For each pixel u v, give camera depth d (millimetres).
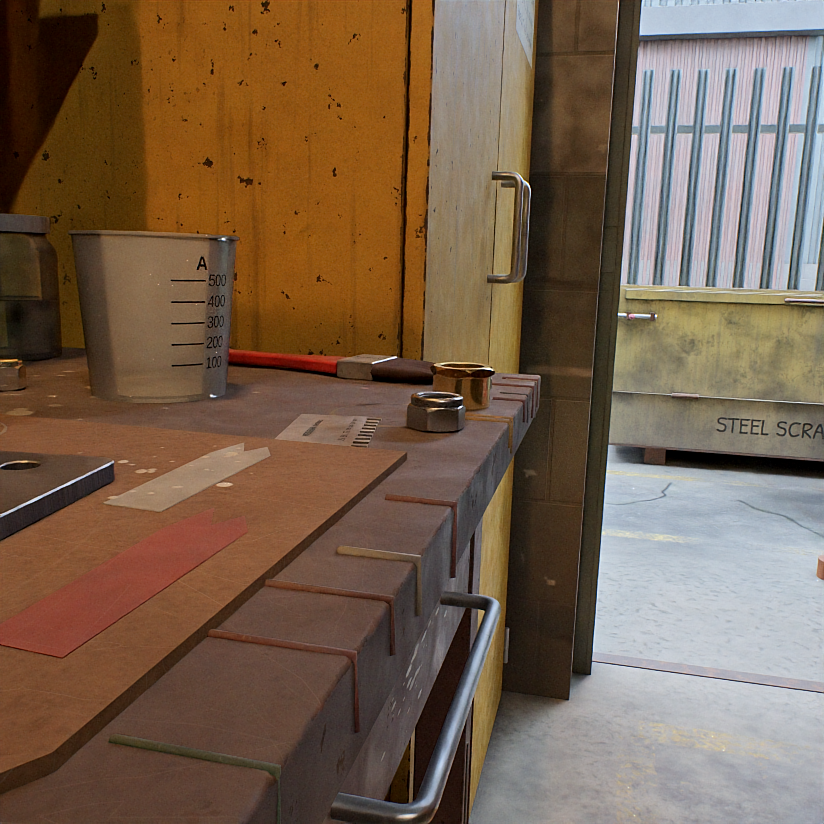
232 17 761
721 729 1708
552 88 1596
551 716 1739
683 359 3865
